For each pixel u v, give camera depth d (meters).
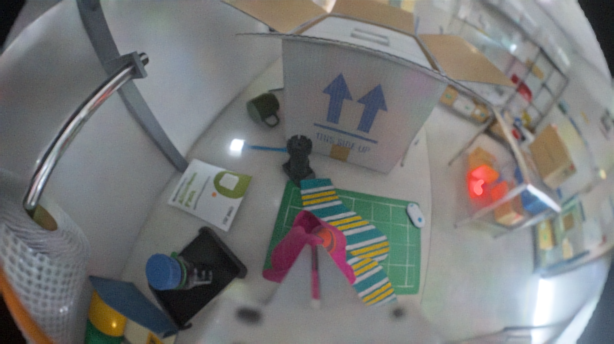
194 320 0.264
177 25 0.287
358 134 0.394
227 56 0.521
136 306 0.206
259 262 0.351
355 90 0.308
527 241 1.010
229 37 0.483
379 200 0.429
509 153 1.817
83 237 0.114
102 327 0.115
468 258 1.071
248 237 0.379
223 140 0.529
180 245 0.355
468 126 2.039
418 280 0.317
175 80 0.370
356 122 0.368
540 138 0.549
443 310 0.867
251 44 0.612
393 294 0.303
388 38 0.349
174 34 0.295
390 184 0.458
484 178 1.192
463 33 1.321
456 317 0.804
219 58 0.490
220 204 0.390
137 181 0.346
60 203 0.134
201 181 0.412
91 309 0.121
